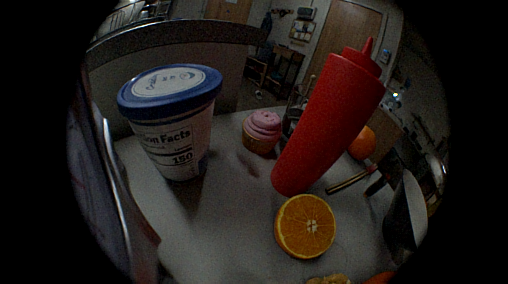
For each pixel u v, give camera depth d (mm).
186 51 153
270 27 2000
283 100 2210
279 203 148
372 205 163
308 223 104
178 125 76
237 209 131
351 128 80
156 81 77
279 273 82
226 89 247
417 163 1042
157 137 72
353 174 215
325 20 1192
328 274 77
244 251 97
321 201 125
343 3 813
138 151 139
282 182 145
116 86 103
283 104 2088
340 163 229
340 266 84
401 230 62
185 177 122
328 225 104
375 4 432
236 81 247
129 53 91
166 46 127
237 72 234
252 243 106
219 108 269
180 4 1016
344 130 82
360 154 220
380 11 449
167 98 64
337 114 80
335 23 1106
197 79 90
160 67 100
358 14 759
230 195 142
